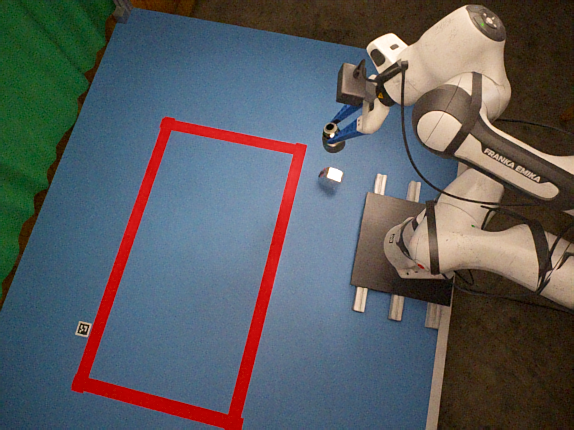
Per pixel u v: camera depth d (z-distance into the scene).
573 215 0.529
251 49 1.334
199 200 1.194
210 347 1.081
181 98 1.288
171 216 1.182
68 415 1.040
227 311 1.106
